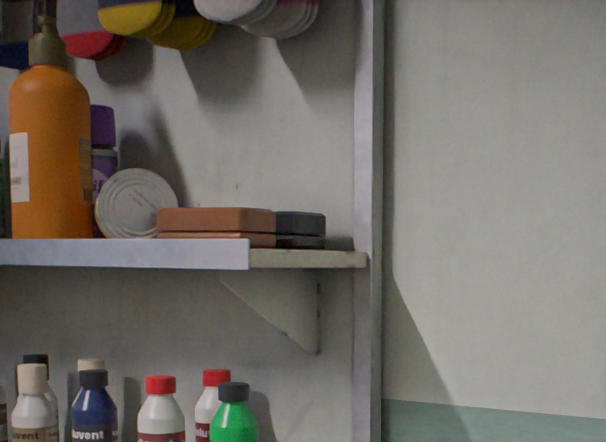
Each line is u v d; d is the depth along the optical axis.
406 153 1.057
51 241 1.032
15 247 1.060
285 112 1.100
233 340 1.173
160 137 1.192
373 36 1.031
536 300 1.003
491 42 0.995
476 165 1.018
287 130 1.101
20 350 1.359
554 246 0.987
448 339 1.058
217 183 1.158
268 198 1.125
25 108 1.060
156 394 1.044
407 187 1.061
